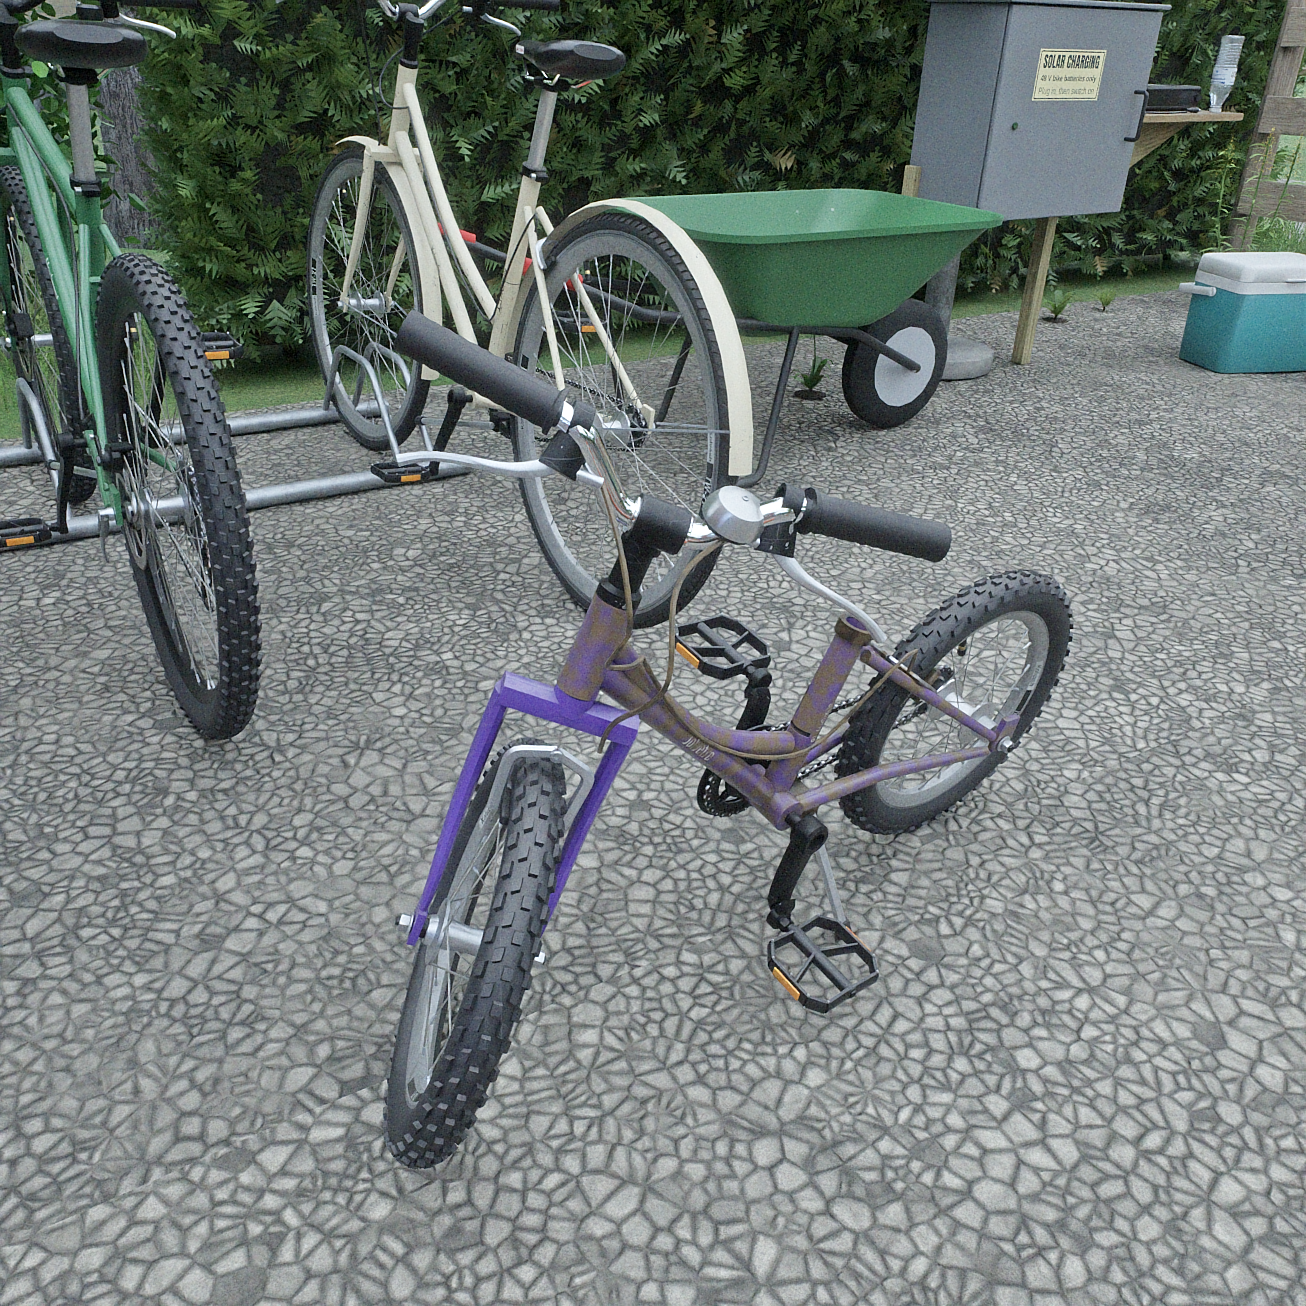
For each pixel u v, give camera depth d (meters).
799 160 4.046
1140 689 1.948
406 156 2.438
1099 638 2.117
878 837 1.564
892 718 1.343
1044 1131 1.154
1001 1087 1.201
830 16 3.888
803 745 1.271
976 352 3.734
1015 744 1.602
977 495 2.752
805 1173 1.101
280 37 3.022
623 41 3.492
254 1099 1.152
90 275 1.670
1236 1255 1.042
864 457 2.969
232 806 1.579
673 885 1.463
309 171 3.096
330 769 1.656
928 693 1.311
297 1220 1.041
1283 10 5.143
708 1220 1.054
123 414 1.780
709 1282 1.004
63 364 2.147
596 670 0.983
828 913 1.422
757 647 1.394
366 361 2.696
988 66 3.019
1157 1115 1.174
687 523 0.906
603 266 3.841
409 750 1.717
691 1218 1.054
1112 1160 1.126
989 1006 1.300
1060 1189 1.096
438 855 1.048
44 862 1.462
